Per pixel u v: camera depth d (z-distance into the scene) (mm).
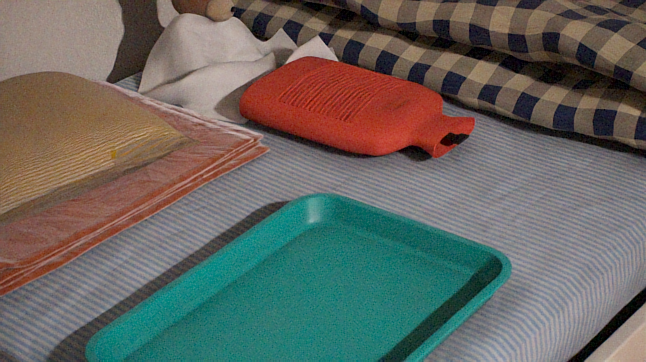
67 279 1574
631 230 1665
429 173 1792
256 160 1831
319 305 1510
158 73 2039
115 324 1428
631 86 1832
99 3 2109
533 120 1866
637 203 1715
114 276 1578
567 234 1648
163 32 2060
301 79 1924
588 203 1713
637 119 1791
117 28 2157
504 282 1494
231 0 2226
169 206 1721
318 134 1830
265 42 2150
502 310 1509
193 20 2006
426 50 2017
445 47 2010
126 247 1634
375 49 2036
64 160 1648
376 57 2029
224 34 2055
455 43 2018
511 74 1936
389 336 1456
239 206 1725
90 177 1662
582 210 1698
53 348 1458
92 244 1629
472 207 1714
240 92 1975
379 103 1854
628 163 1806
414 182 1771
